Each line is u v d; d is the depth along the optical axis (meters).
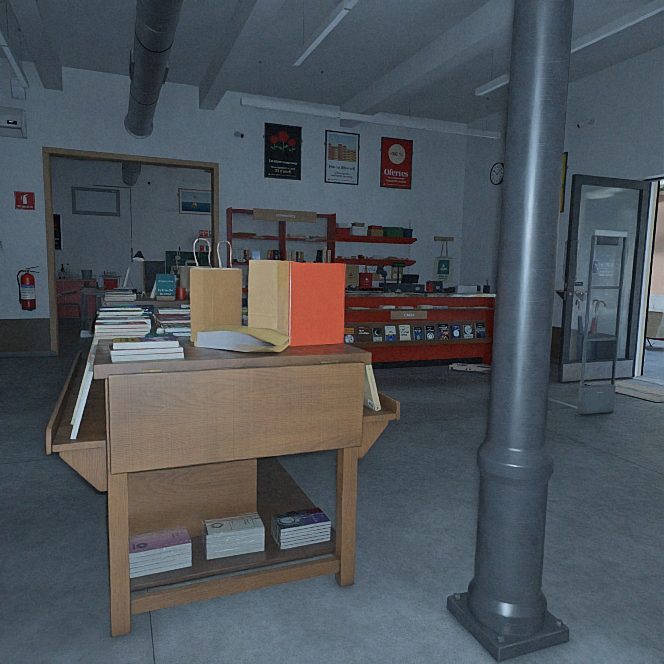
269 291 2.100
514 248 1.617
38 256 6.684
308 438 1.830
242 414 1.735
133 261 11.565
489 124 8.179
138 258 5.235
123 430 1.607
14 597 1.924
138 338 1.756
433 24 5.211
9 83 6.373
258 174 7.556
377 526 2.494
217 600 1.922
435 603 1.930
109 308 2.703
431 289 6.724
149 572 1.852
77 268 11.186
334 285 2.094
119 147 6.874
